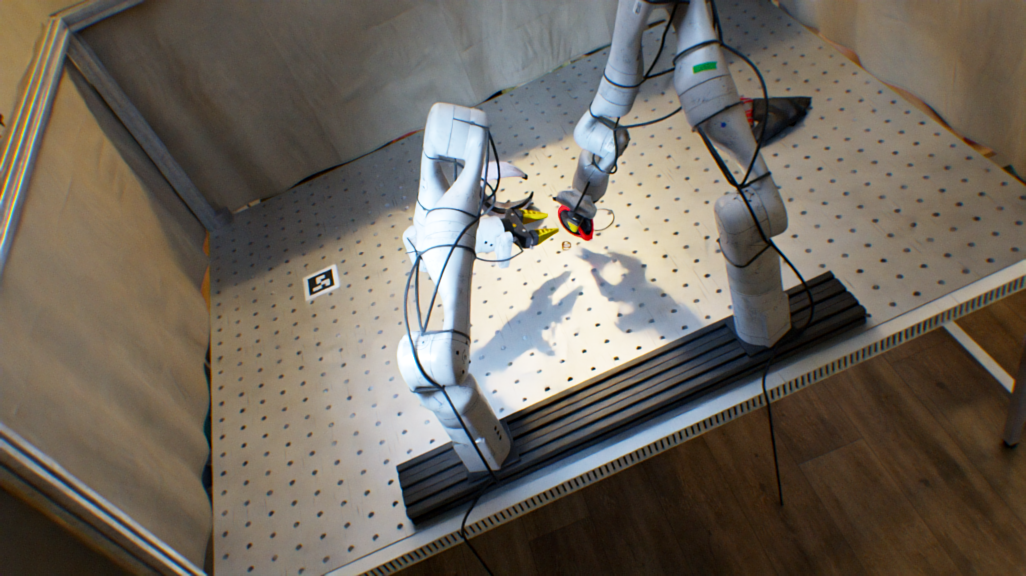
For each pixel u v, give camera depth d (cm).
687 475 226.2
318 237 221.5
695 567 208.1
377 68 228.2
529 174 212.3
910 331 149.2
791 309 152.9
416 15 221.4
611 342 165.8
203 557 159.4
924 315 148.5
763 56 216.7
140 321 174.3
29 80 168.6
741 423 232.1
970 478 202.5
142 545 130.2
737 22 231.5
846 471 213.3
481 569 225.5
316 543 154.1
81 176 177.4
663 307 168.0
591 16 237.0
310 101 227.9
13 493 115.3
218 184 236.1
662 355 155.6
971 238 156.6
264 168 235.9
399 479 153.4
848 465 214.2
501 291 185.7
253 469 171.5
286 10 209.7
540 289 182.3
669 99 216.2
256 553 156.7
